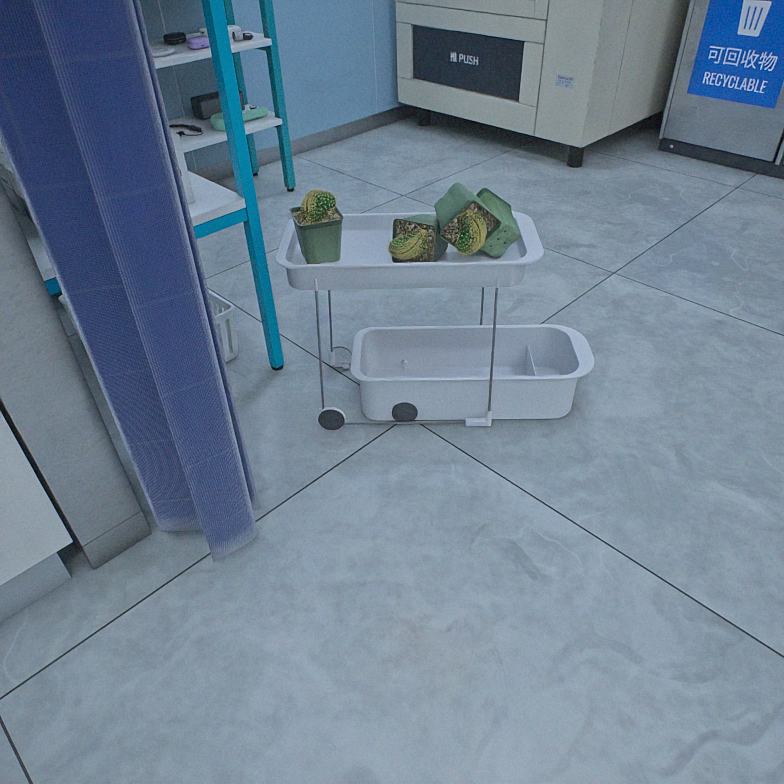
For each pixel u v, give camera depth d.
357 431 1.244
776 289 1.617
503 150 2.478
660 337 1.466
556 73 2.120
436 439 1.221
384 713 0.824
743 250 1.785
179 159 1.086
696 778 0.756
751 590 0.949
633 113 2.338
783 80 2.027
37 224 0.661
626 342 1.454
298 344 1.482
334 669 0.871
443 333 1.327
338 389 1.348
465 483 1.131
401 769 0.772
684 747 0.783
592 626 0.911
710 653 0.875
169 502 0.951
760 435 1.206
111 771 0.778
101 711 0.835
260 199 2.161
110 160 0.600
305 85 2.391
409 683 0.853
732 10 2.038
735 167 2.266
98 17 0.538
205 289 0.769
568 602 0.942
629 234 1.882
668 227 1.911
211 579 0.989
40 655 0.898
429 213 1.174
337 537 1.045
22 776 0.777
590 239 1.863
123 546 1.028
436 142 2.572
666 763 0.769
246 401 1.325
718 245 1.813
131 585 0.984
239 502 0.918
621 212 2.003
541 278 1.692
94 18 0.537
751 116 2.138
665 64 2.348
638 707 0.821
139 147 0.607
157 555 1.027
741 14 2.026
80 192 0.655
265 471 1.166
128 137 0.597
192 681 0.863
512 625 0.915
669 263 1.738
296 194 2.187
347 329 1.526
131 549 1.037
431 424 1.254
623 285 1.653
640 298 1.601
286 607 0.947
